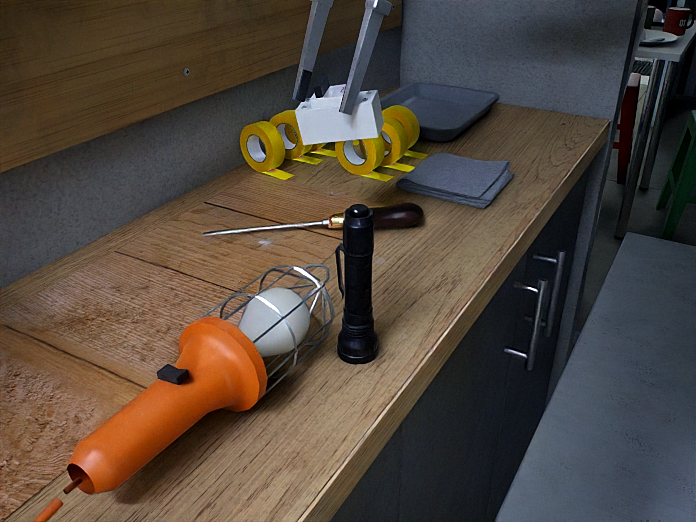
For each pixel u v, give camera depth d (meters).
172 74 0.809
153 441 0.440
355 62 0.643
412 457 0.700
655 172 3.281
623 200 2.596
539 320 0.919
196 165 0.907
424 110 1.210
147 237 0.786
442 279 0.709
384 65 1.310
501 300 0.877
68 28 0.671
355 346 0.576
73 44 0.680
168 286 0.692
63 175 0.725
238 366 0.493
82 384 0.558
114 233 0.798
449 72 1.324
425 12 1.296
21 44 0.631
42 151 0.680
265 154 1.027
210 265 0.730
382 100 1.174
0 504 0.451
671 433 0.470
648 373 0.527
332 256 0.751
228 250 0.760
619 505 0.416
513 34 1.230
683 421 0.481
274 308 0.529
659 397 0.503
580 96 1.218
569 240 1.238
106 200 0.786
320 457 0.491
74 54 0.684
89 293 0.680
